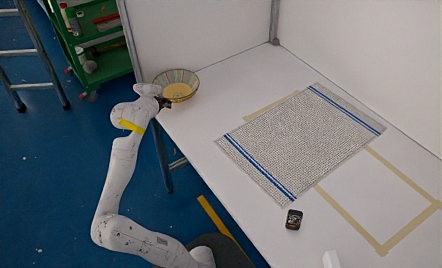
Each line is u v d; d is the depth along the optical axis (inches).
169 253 41.96
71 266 73.93
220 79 66.88
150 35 58.07
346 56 60.24
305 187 50.03
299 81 66.13
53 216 81.98
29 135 99.48
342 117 59.38
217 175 51.81
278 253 43.66
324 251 43.74
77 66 96.64
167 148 95.50
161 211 82.46
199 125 58.77
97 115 104.57
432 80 48.89
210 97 63.46
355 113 59.98
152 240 39.93
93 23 99.91
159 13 56.58
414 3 46.46
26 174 90.28
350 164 52.80
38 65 121.70
